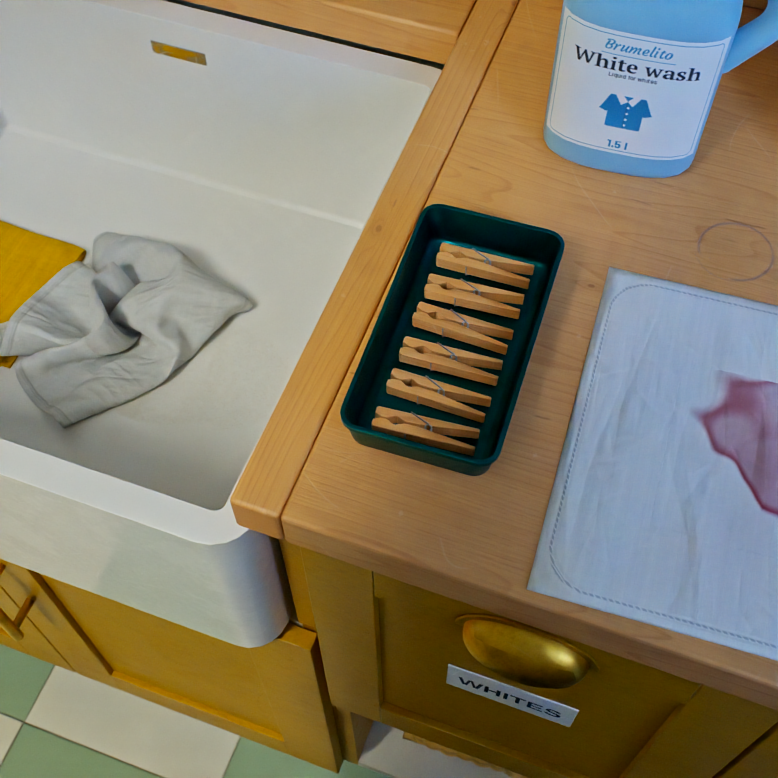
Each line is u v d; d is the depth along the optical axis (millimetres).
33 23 1079
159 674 1295
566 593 661
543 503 695
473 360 740
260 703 1228
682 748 800
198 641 1090
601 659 708
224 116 1091
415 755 1371
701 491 698
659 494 697
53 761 1486
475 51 923
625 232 815
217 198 1175
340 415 692
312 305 1097
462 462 675
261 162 1129
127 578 873
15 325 1030
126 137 1176
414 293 783
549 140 848
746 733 726
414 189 839
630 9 717
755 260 799
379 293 786
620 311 774
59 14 1054
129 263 1110
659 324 768
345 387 743
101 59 1086
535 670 706
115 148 1200
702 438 719
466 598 690
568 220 821
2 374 1055
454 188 840
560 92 801
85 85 1129
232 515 737
